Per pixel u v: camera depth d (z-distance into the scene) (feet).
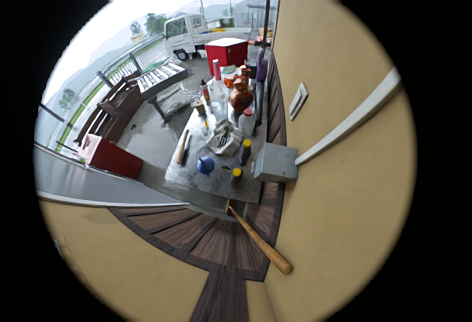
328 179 0.437
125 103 6.490
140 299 0.223
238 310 0.316
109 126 6.353
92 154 2.669
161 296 0.314
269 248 0.711
